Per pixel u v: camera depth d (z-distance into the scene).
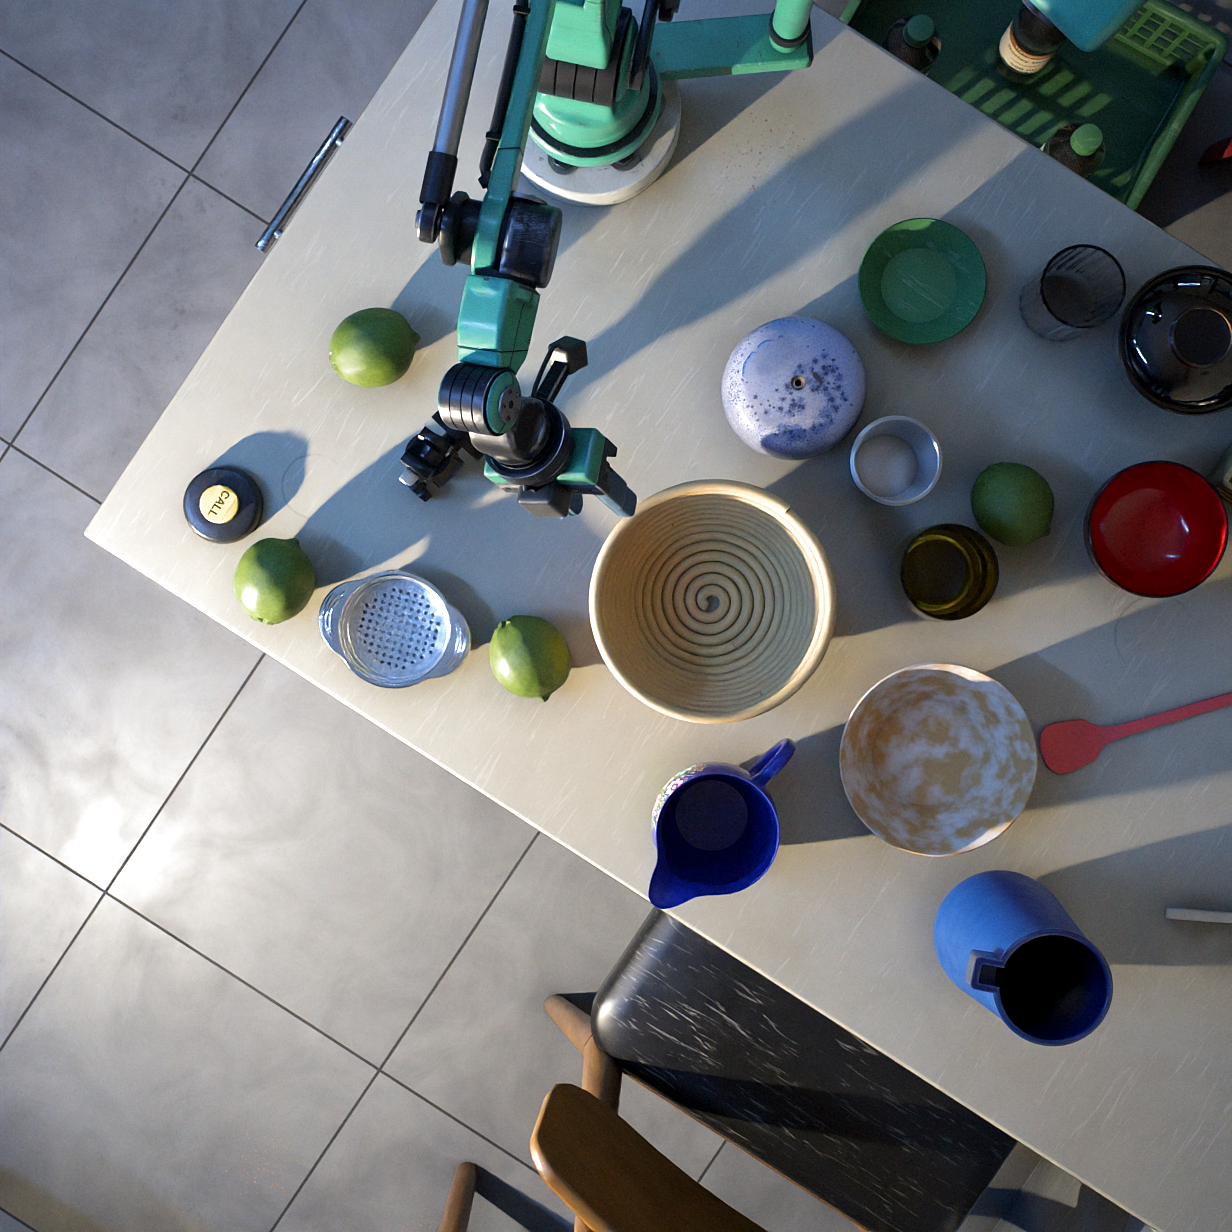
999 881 1.464
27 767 2.296
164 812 2.296
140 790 2.296
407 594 1.549
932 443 1.476
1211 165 2.276
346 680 1.551
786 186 1.543
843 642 1.547
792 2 1.328
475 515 1.548
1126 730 1.541
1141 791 1.546
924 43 2.065
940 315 1.539
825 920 1.550
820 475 1.545
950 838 1.500
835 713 1.548
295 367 1.548
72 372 2.290
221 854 2.296
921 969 1.550
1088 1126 1.550
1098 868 1.547
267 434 1.549
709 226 1.544
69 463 2.292
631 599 1.517
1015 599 1.545
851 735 1.494
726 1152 2.295
